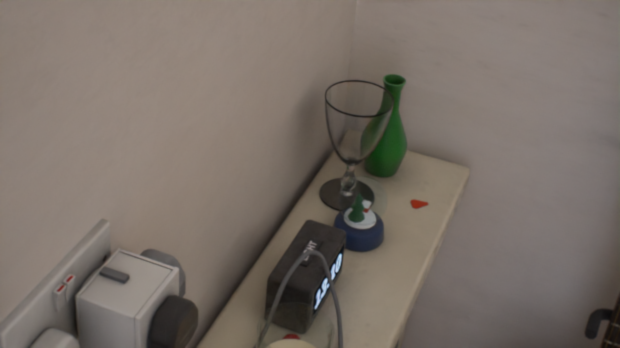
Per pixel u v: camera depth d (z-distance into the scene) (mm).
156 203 884
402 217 1279
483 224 1473
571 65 1281
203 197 996
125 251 790
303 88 1227
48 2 624
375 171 1341
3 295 675
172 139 878
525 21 1273
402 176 1357
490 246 1489
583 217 1397
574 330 1511
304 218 1261
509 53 1307
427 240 1242
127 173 808
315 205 1286
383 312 1125
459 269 1537
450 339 1624
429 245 1234
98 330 754
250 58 1012
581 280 1456
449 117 1396
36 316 711
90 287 751
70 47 666
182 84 864
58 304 732
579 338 1516
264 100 1094
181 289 810
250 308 1114
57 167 695
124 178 806
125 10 725
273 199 1240
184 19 829
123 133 780
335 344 1076
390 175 1348
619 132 1305
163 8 785
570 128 1330
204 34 879
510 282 1511
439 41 1338
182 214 954
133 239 858
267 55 1060
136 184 832
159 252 807
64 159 702
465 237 1499
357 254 1209
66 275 738
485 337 1591
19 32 603
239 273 1191
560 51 1276
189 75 873
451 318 1598
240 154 1068
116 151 777
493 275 1517
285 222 1252
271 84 1101
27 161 655
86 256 761
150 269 774
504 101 1348
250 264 1225
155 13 774
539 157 1373
